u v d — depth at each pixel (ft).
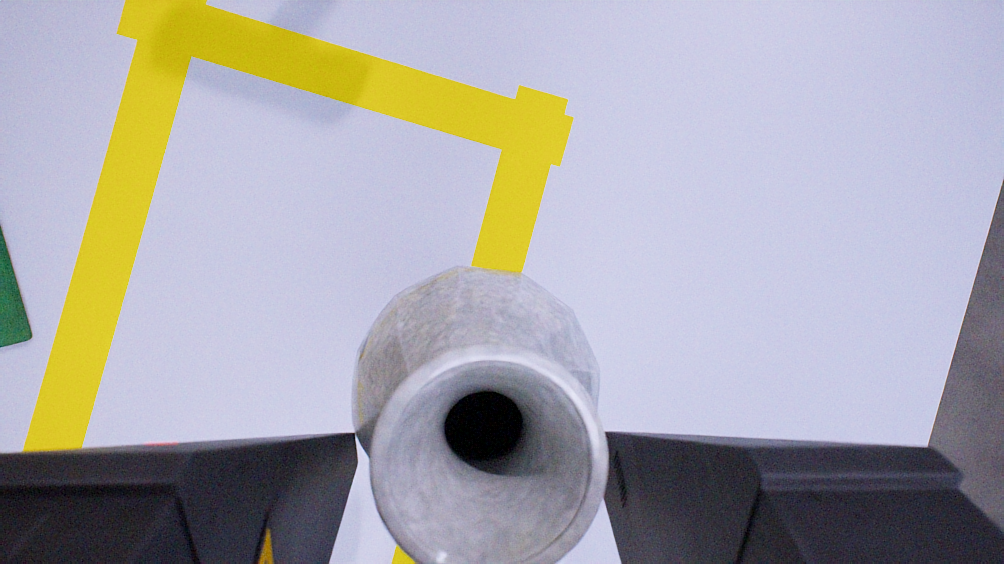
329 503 0.417
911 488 0.221
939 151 1.240
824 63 1.221
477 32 1.179
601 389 1.215
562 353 0.455
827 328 1.238
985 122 1.244
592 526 1.222
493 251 1.193
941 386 1.256
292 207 1.168
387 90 1.171
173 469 0.210
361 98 1.168
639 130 1.203
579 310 1.207
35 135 1.137
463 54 1.178
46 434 1.154
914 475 0.219
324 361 1.181
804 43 1.217
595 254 1.206
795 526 0.203
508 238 1.194
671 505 0.316
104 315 1.154
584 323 1.209
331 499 0.423
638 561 0.379
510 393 0.312
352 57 1.165
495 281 0.489
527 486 0.305
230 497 0.250
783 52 1.215
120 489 0.204
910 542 0.198
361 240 1.178
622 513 0.422
